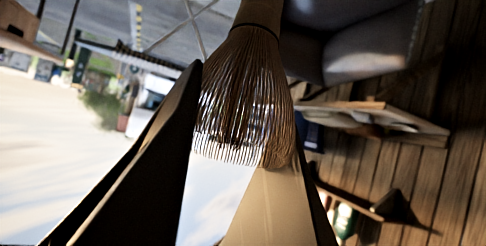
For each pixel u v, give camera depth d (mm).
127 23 3823
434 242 1203
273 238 112
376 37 1082
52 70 8229
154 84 6465
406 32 988
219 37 3401
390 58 1024
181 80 93
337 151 1903
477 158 1134
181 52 4832
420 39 1516
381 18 1081
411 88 1494
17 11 1226
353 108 1195
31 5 4190
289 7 1211
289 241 106
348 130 1588
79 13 3938
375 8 1066
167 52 5144
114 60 8347
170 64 1502
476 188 1111
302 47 1435
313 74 1539
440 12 1446
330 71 1423
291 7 1202
